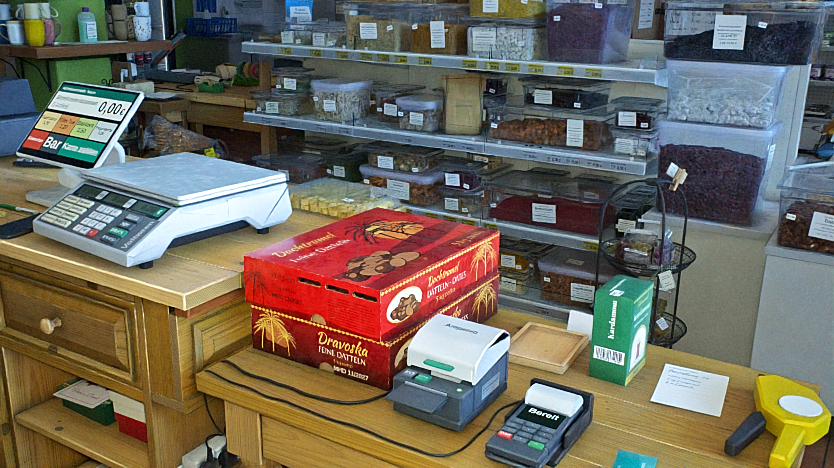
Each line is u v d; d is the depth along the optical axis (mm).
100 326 1472
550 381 1336
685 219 2804
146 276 1383
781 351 2658
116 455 1600
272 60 8209
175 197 1432
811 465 2497
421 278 1333
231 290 1402
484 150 3273
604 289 1319
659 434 1183
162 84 4787
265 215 1594
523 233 3251
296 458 1311
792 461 1100
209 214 1482
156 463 1497
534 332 1506
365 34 3493
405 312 1309
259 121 3873
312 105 3962
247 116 3907
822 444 2614
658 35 5609
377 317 1252
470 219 3368
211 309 1390
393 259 1381
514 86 3628
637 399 1283
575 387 1318
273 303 1376
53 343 1583
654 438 1172
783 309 2622
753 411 1254
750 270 2811
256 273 1381
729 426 1209
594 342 1335
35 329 1597
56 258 1472
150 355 1427
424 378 1197
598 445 1152
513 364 1394
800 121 3047
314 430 1220
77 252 1498
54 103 1890
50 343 1586
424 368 1239
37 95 4217
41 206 1798
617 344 1313
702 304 2931
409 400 1150
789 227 2557
